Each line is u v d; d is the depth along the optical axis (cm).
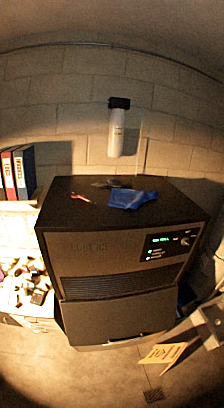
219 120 104.7
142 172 112.7
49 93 75.8
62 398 42.2
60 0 24.5
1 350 71.1
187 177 122.9
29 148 78.5
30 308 82.4
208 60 73.8
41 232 50.6
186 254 75.1
